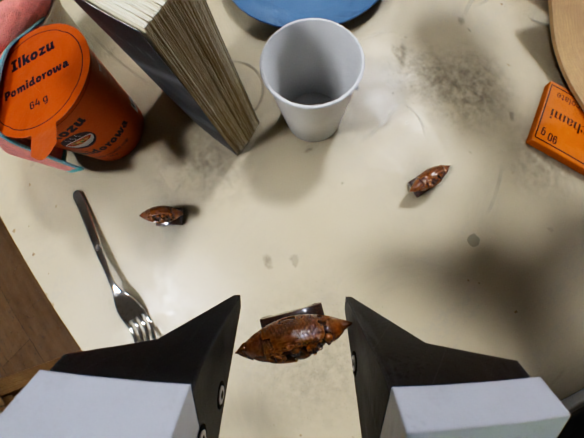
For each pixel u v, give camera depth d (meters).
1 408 0.589
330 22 0.215
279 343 0.103
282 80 0.262
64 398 0.057
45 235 0.302
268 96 0.307
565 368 0.251
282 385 0.267
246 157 0.299
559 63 0.275
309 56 0.253
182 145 0.305
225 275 0.284
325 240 0.283
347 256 0.279
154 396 0.060
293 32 0.224
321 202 0.288
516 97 0.290
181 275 0.286
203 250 0.288
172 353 0.077
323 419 0.260
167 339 0.084
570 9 0.264
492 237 0.273
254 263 0.284
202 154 0.302
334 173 0.291
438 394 0.062
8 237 1.099
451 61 0.300
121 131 0.272
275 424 0.262
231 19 0.323
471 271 0.270
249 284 0.281
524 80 0.292
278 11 0.312
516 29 0.301
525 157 0.281
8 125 0.204
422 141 0.290
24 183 0.312
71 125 0.218
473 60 0.299
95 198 0.303
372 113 0.297
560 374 0.251
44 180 0.311
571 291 0.261
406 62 0.303
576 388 0.247
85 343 0.283
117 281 0.290
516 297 0.264
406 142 0.291
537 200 0.275
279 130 0.301
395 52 0.305
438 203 0.281
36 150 0.196
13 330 1.044
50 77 0.207
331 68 0.260
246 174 0.296
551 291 0.262
